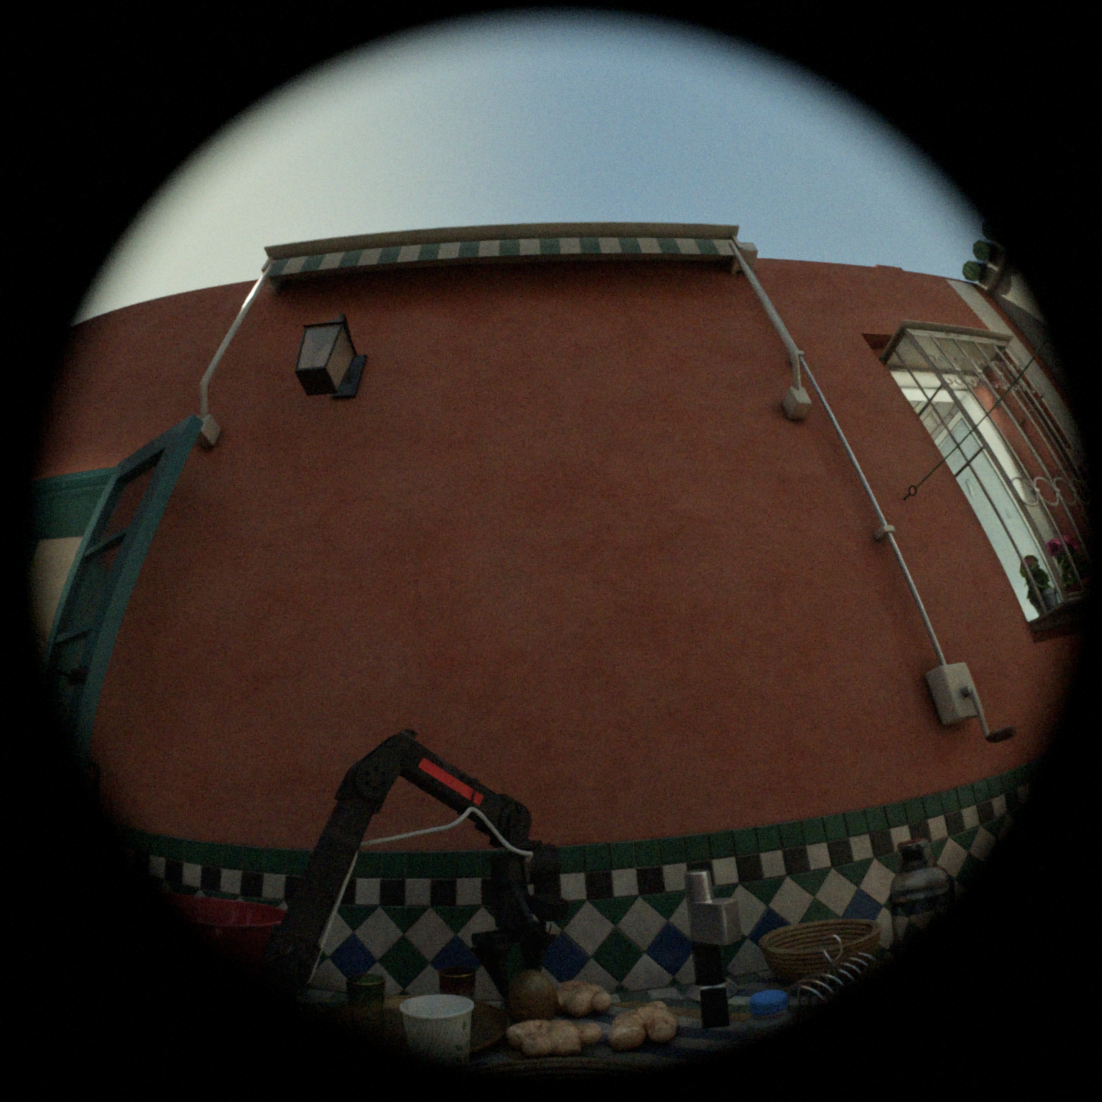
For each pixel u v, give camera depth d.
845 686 1.038
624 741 0.982
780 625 1.118
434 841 0.879
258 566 1.194
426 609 1.136
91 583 1.052
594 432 1.445
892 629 1.110
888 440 1.447
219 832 0.864
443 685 1.041
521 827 0.741
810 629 1.112
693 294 1.857
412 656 1.075
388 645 1.088
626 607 1.142
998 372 1.533
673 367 1.609
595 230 1.868
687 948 0.776
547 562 1.206
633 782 0.940
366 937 0.779
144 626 1.098
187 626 1.102
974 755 0.943
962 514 1.297
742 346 1.680
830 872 0.836
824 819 0.888
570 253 1.872
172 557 1.205
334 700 1.019
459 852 0.864
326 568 1.193
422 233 1.829
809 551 1.227
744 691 1.036
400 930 0.790
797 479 1.355
